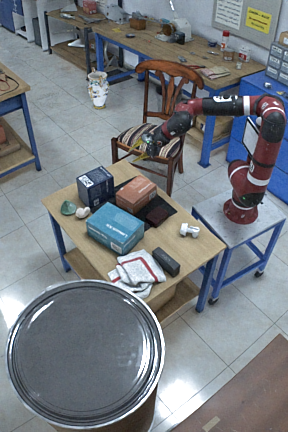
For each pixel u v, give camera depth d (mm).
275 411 1070
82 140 3556
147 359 1200
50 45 5039
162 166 3296
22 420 1813
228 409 1081
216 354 2126
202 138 3270
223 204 2097
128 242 1723
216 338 2197
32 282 2442
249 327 2247
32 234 2730
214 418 1061
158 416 1868
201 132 3336
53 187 3088
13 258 2573
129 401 1103
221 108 1533
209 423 1051
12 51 5305
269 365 1181
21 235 2721
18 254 2599
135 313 1319
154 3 3668
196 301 2376
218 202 2107
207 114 1583
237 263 2587
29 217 2849
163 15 3666
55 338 1237
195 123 3386
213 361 2094
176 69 2656
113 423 1051
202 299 2184
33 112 3937
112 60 4199
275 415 1060
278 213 2059
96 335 1252
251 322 2271
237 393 1117
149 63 2697
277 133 1385
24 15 5167
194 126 3402
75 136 3603
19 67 4834
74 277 2482
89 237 1841
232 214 2023
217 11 3053
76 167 3271
